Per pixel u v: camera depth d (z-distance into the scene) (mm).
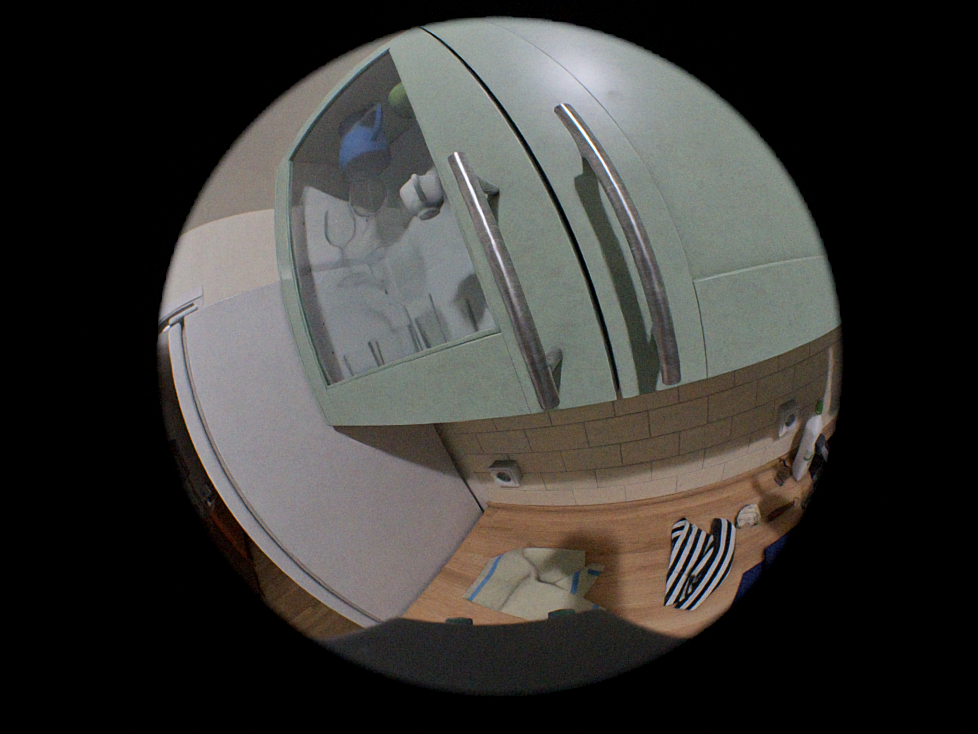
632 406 486
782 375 282
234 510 168
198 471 1139
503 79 108
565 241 152
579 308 164
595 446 554
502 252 130
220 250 459
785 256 75
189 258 268
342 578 302
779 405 297
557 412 566
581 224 143
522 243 164
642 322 148
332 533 349
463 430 708
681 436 451
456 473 744
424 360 236
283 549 230
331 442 438
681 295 130
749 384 341
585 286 157
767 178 54
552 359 160
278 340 371
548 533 591
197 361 179
